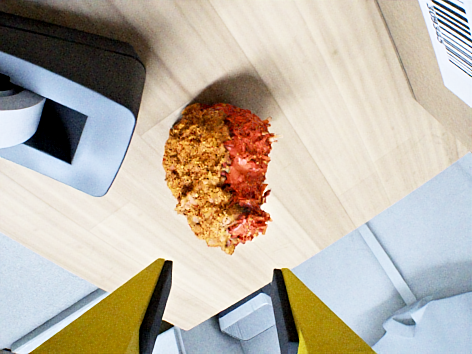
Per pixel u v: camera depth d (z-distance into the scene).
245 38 0.234
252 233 0.208
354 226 0.392
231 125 0.220
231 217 0.201
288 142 0.296
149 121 0.251
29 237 0.280
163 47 0.223
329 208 0.361
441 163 0.372
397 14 0.219
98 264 0.319
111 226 0.297
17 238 0.277
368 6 0.243
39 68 0.160
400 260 1.603
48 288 1.641
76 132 0.184
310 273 1.775
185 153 0.224
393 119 0.314
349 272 1.687
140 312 0.075
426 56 0.222
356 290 1.628
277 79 0.259
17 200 0.257
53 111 0.201
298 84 0.266
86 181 0.188
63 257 0.303
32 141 0.182
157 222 0.309
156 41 0.219
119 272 0.333
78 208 0.277
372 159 0.337
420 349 1.265
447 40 0.183
